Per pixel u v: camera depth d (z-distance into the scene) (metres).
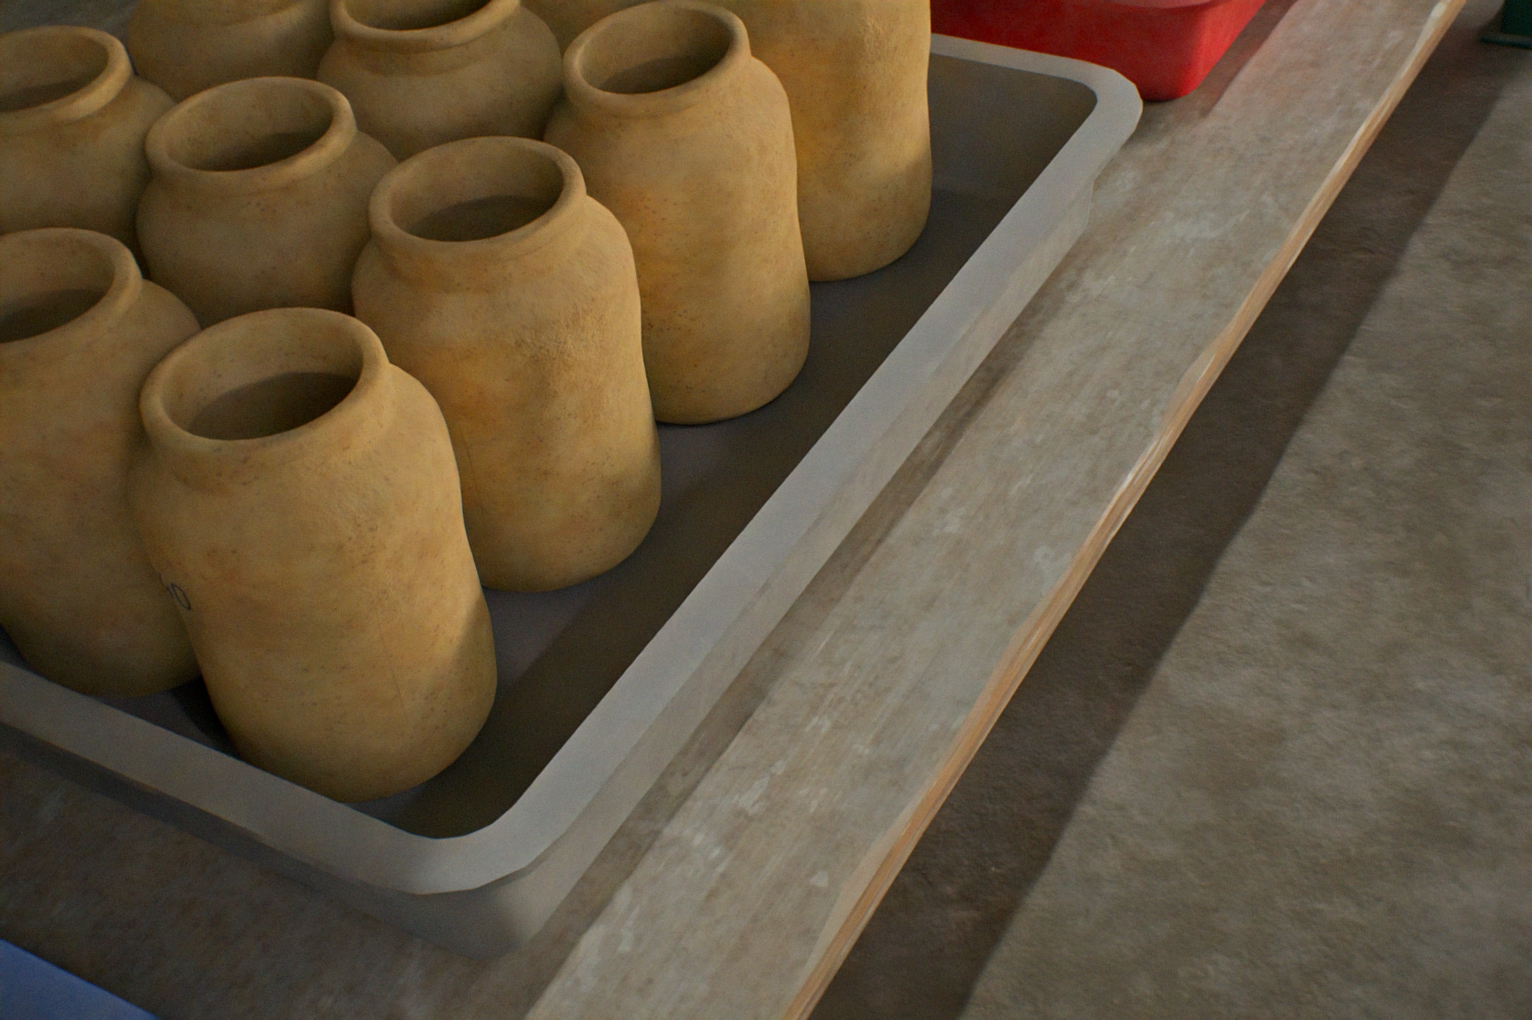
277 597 0.446
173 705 0.540
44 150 0.560
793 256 0.587
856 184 0.628
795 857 0.485
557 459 0.520
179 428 0.440
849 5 0.594
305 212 0.529
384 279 0.502
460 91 0.578
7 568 0.505
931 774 0.501
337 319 0.466
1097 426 0.598
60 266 0.510
